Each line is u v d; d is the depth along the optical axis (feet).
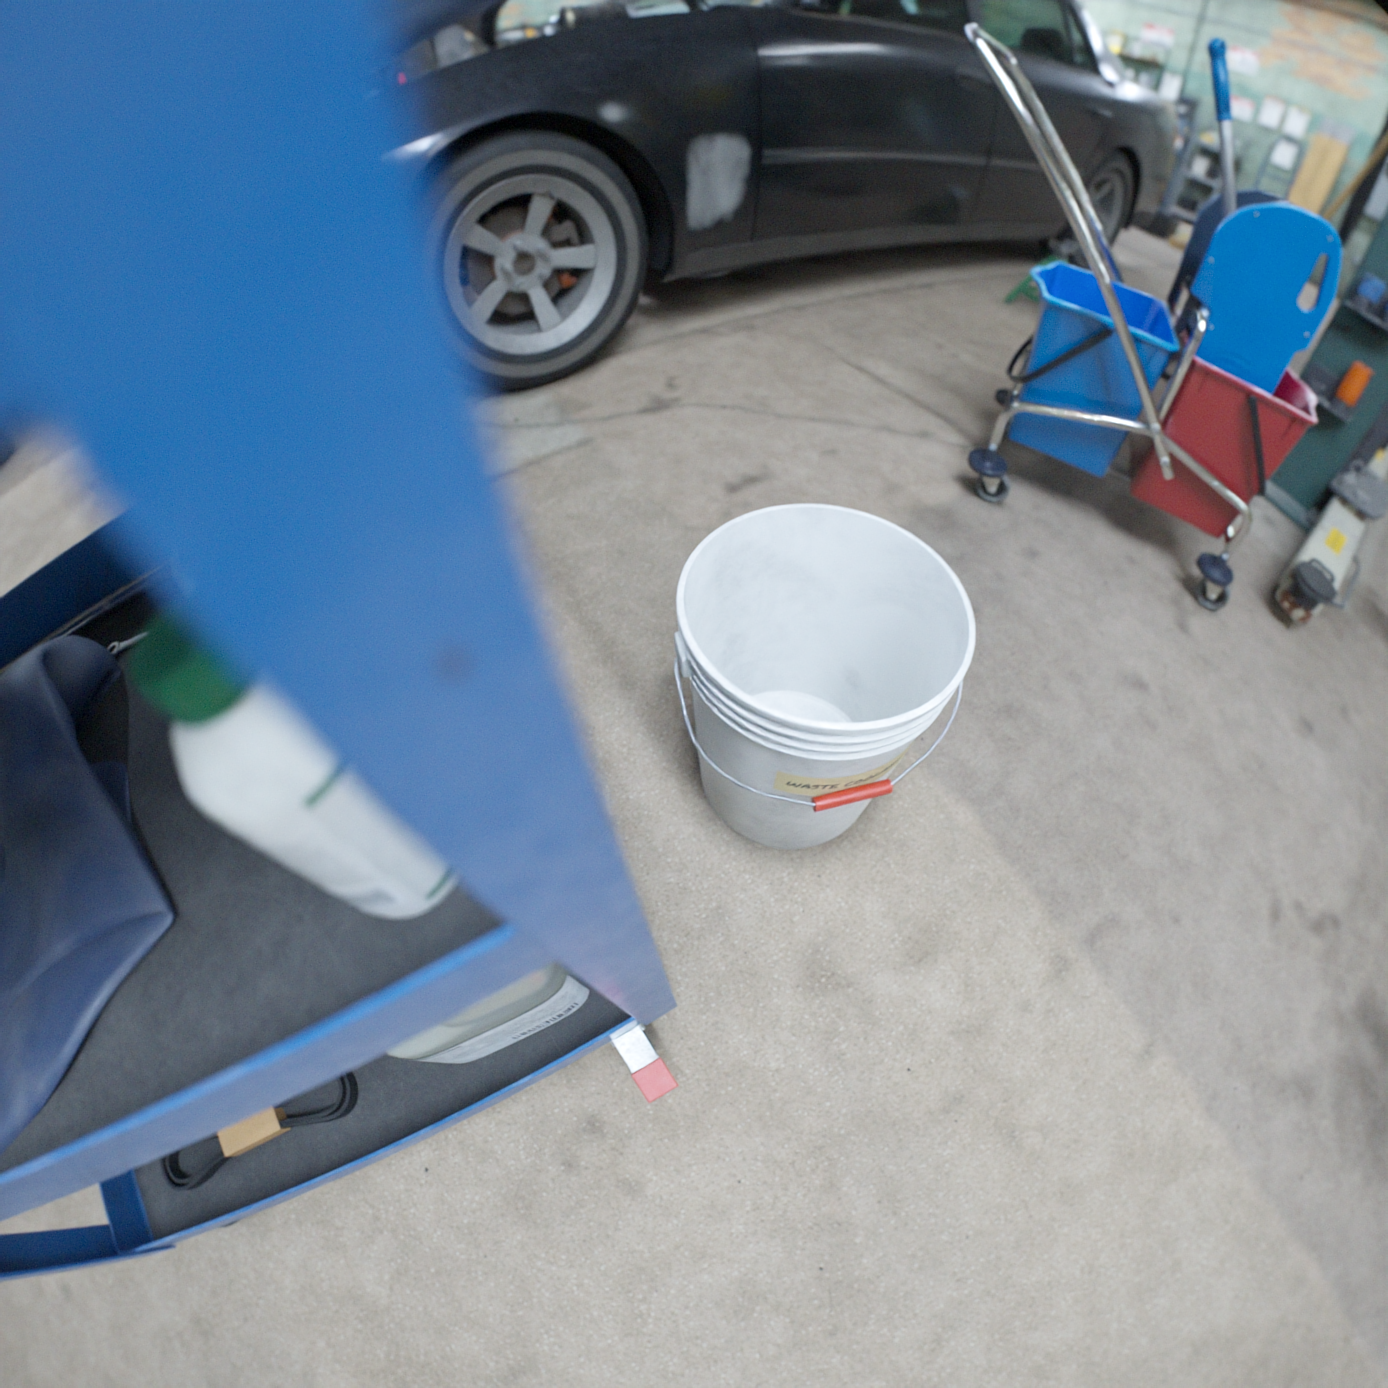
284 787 0.502
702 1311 1.650
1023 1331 1.447
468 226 3.778
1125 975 2.224
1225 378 2.400
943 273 7.164
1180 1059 1.964
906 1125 2.008
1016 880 2.539
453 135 3.034
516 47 2.912
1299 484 4.023
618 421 4.772
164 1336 1.380
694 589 2.147
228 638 0.198
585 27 2.976
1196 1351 1.202
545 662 0.317
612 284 4.735
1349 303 2.685
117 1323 1.360
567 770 0.409
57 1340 1.219
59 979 0.705
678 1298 1.684
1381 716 2.816
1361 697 2.921
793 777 2.022
